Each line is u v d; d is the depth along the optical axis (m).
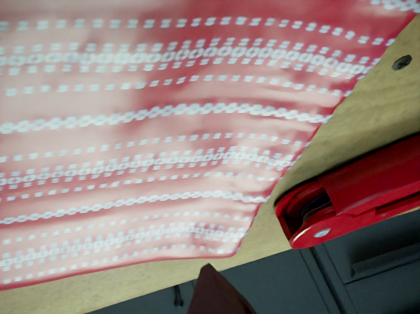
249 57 0.170
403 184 0.277
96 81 0.156
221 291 0.074
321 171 0.288
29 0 0.126
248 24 0.158
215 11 0.150
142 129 0.183
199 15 0.149
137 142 0.187
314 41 0.170
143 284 0.331
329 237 0.303
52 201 0.199
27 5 0.127
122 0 0.135
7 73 0.142
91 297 0.319
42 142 0.169
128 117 0.174
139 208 0.225
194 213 0.241
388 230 1.470
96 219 0.221
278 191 0.289
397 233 1.468
